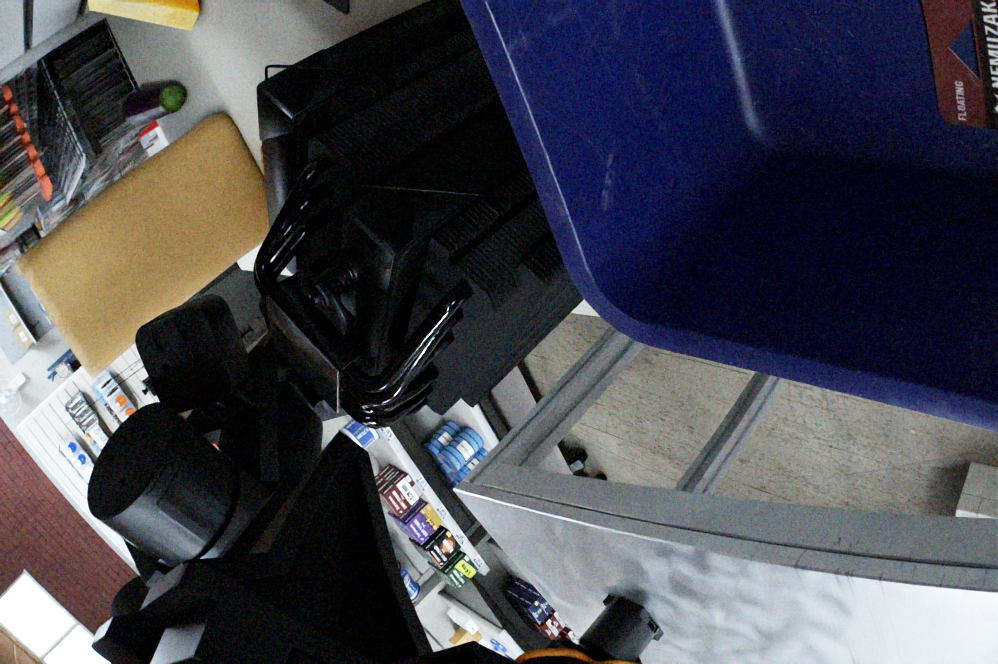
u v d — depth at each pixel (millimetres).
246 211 603
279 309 231
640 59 186
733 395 1684
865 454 1441
